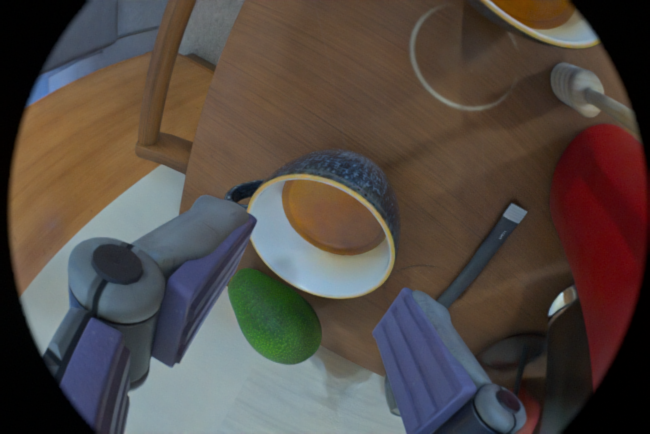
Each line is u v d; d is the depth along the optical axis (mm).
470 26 95
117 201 327
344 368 347
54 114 394
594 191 75
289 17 118
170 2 133
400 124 134
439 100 121
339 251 154
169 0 133
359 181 104
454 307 190
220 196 202
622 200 57
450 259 168
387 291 201
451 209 150
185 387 238
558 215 108
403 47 112
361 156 126
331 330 254
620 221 56
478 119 119
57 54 392
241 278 213
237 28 128
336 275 146
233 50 136
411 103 127
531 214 133
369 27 111
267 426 251
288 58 132
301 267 148
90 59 1024
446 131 128
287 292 211
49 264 216
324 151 121
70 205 337
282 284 221
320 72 132
